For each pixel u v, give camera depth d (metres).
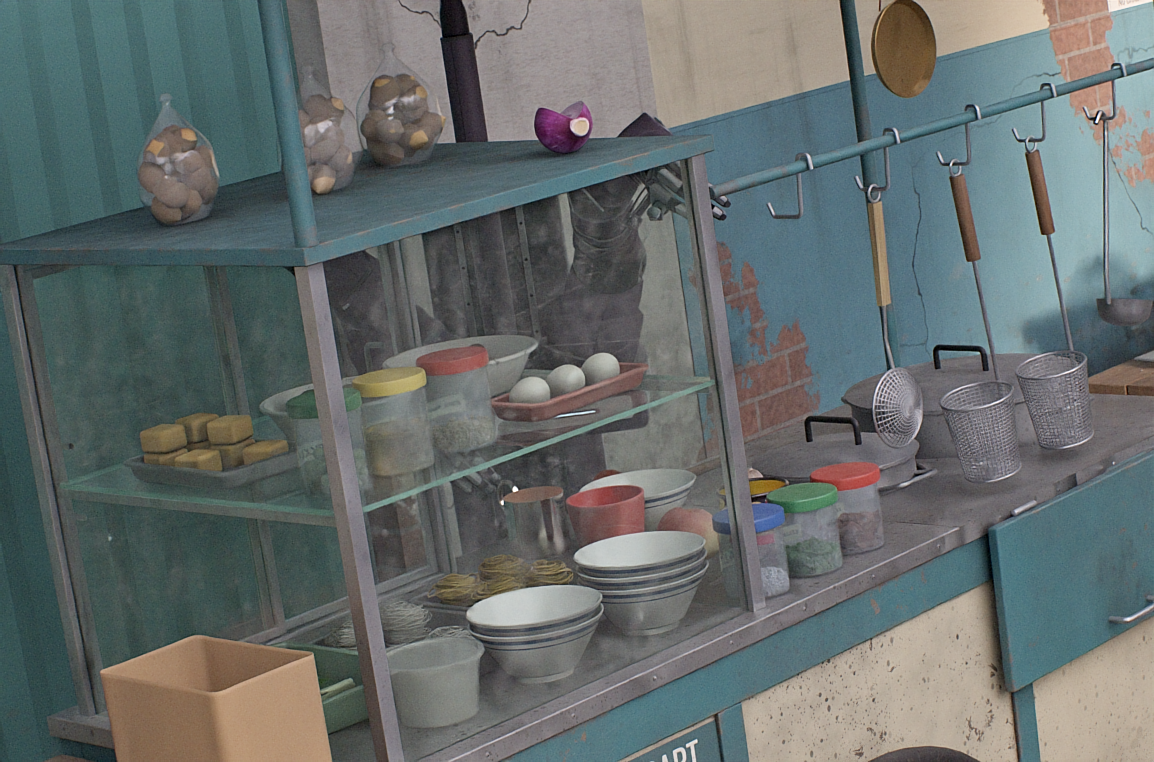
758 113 6.238
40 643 5.070
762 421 6.280
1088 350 7.142
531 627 3.464
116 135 5.146
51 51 5.038
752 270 6.240
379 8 5.470
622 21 5.938
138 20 5.169
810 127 6.361
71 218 5.088
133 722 3.229
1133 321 4.295
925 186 6.657
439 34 5.581
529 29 5.751
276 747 3.171
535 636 3.464
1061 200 7.040
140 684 3.201
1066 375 4.388
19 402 5.005
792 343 6.341
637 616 3.628
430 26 5.564
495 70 5.690
